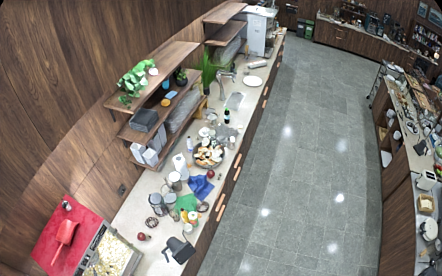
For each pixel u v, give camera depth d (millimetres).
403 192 2121
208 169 2182
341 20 5490
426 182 1759
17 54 472
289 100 4294
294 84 4660
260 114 3606
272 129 3789
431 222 1474
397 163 2483
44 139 696
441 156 1989
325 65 5288
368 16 4907
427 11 3741
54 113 719
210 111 2716
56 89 696
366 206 2752
